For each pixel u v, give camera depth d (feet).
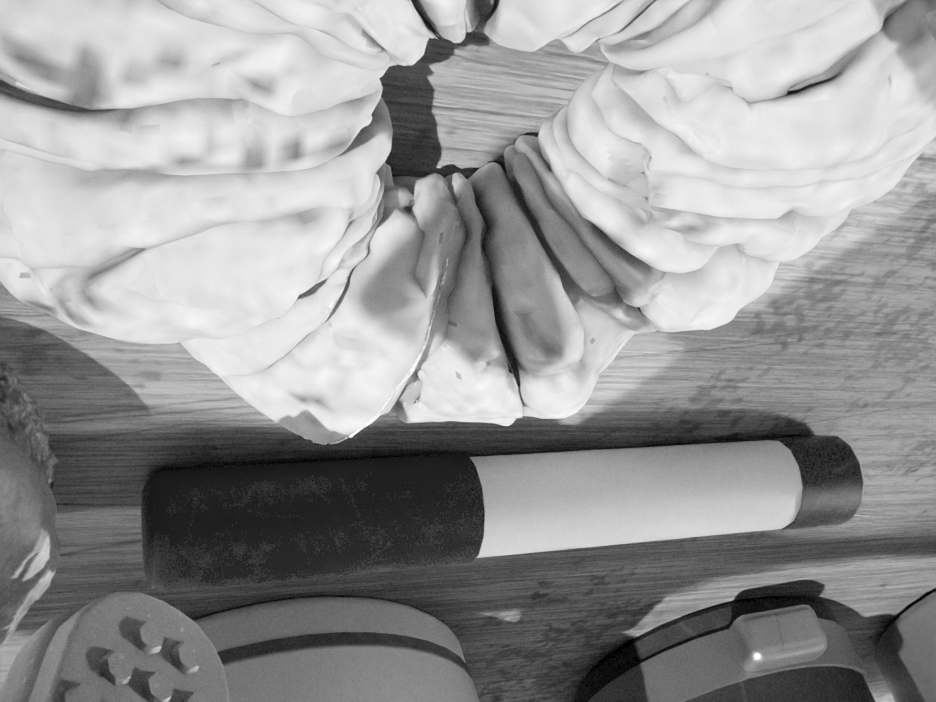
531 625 0.863
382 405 0.446
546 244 0.435
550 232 0.430
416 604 0.784
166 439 0.566
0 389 0.471
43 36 0.298
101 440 0.553
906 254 0.605
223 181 0.361
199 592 0.694
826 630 0.934
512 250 0.432
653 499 0.648
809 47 0.376
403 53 0.332
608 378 0.625
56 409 0.526
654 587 0.867
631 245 0.422
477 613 0.821
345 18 0.309
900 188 0.559
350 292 0.420
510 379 0.474
